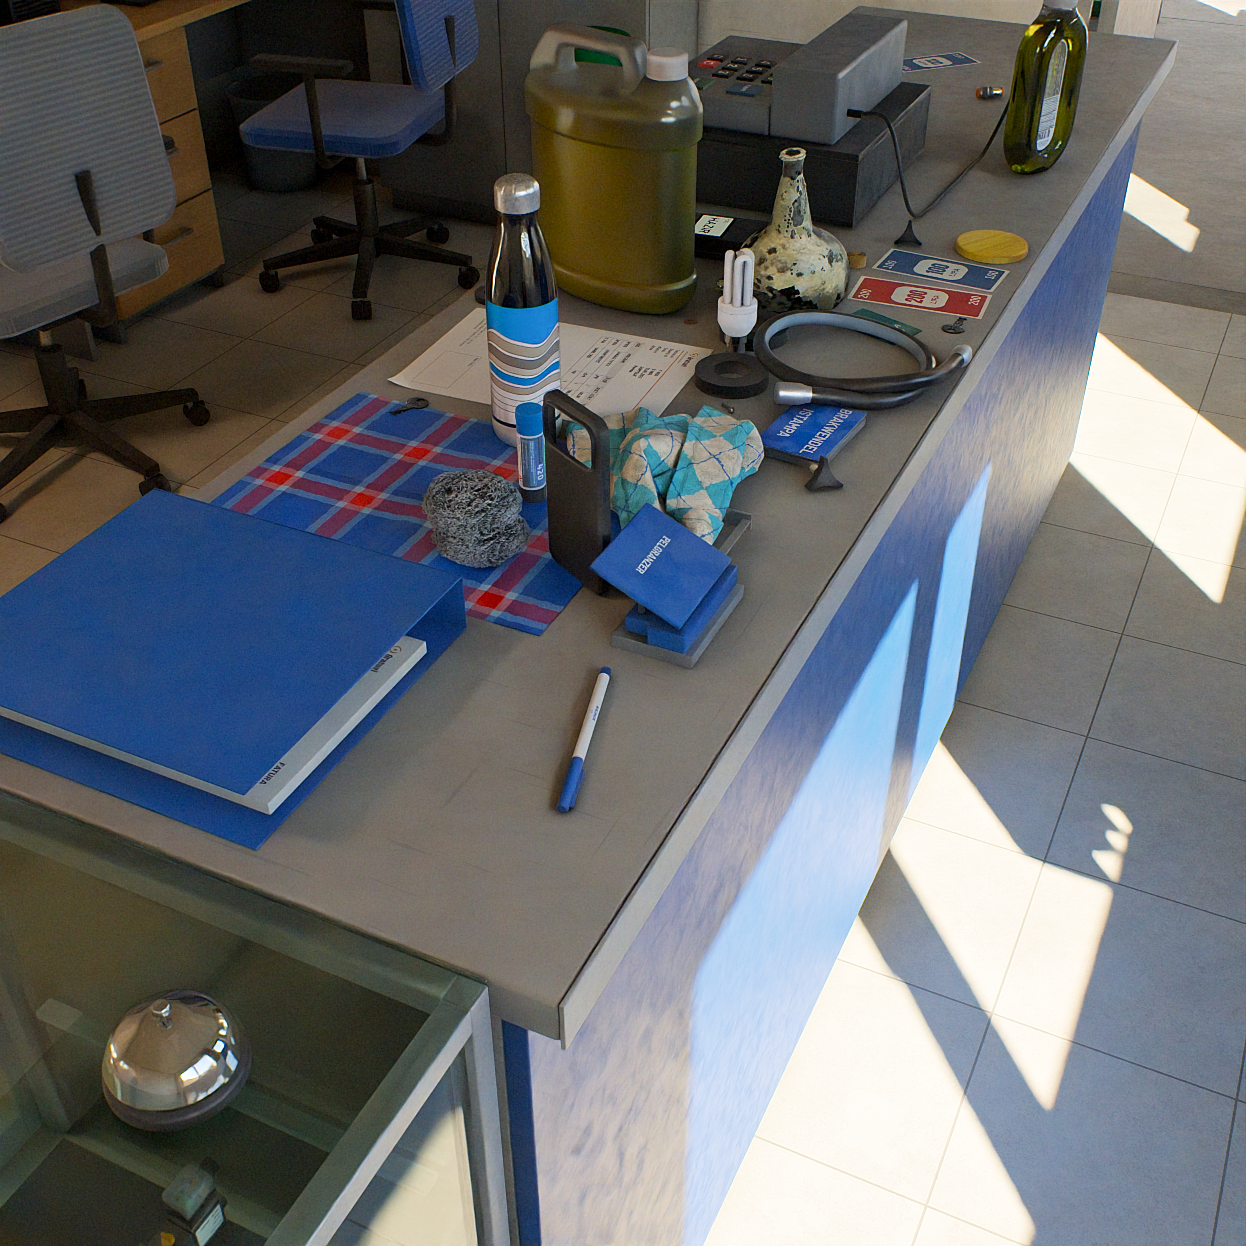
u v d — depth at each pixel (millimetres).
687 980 1300
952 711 2604
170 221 3825
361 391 1561
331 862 1004
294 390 3603
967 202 1998
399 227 4167
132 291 3765
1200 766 2484
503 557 1285
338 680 1078
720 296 1753
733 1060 1569
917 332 1669
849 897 1985
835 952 1997
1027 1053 2015
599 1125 1164
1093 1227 1807
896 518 1612
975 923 2205
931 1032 2044
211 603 1157
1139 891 2255
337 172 4849
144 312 3972
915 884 2269
